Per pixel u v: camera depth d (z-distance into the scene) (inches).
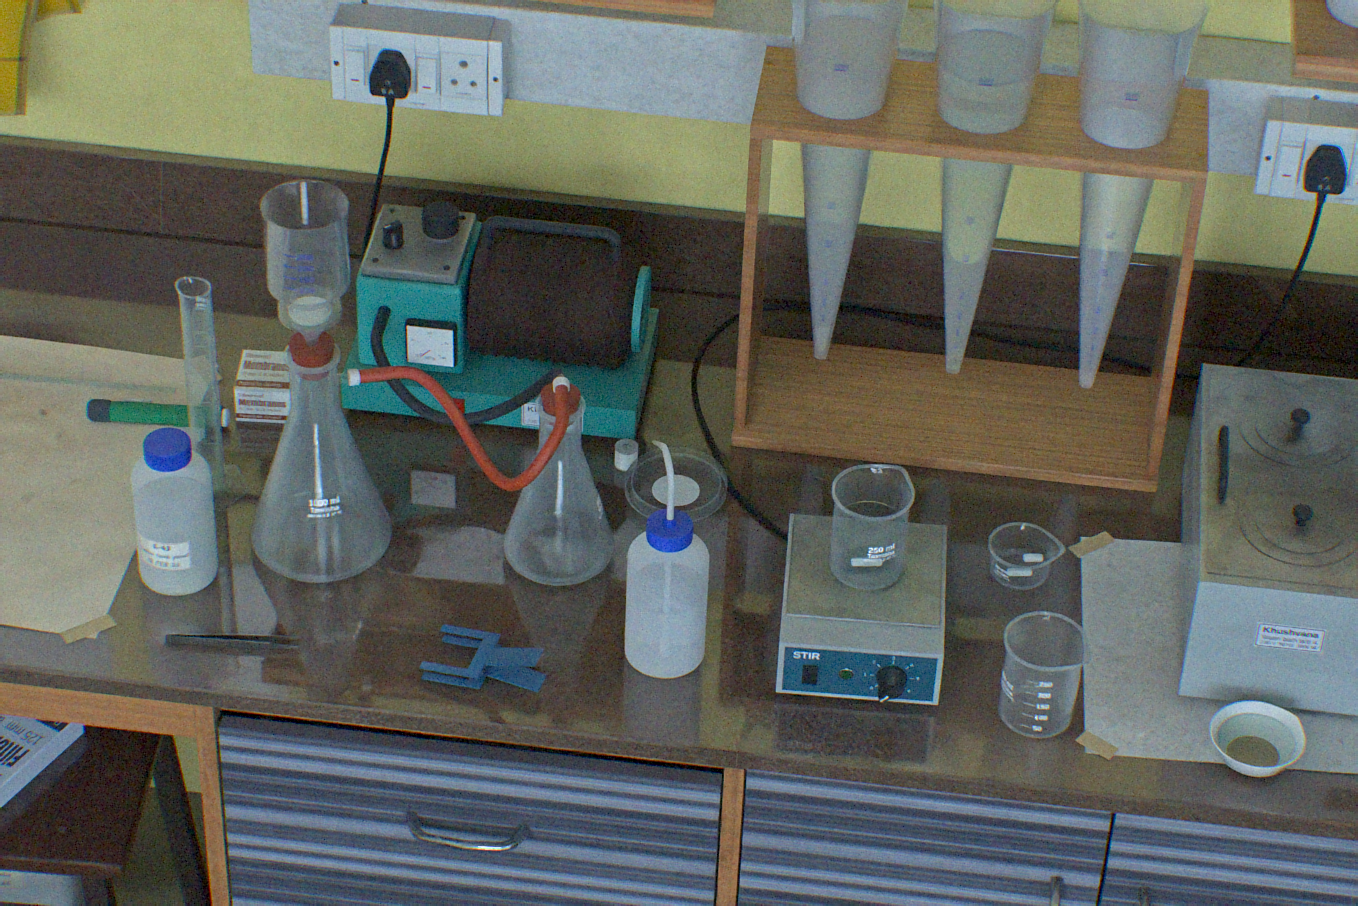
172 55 134.18
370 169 136.62
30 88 136.20
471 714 117.82
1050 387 132.61
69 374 131.84
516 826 121.95
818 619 118.19
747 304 125.93
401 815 122.38
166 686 118.44
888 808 118.77
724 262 136.37
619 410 128.38
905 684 117.81
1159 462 130.06
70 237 138.95
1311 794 116.24
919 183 133.48
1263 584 115.57
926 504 127.60
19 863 126.59
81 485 126.65
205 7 132.45
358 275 127.33
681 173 134.70
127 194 138.13
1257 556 116.61
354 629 121.02
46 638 120.07
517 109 133.69
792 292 136.92
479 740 127.40
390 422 130.28
